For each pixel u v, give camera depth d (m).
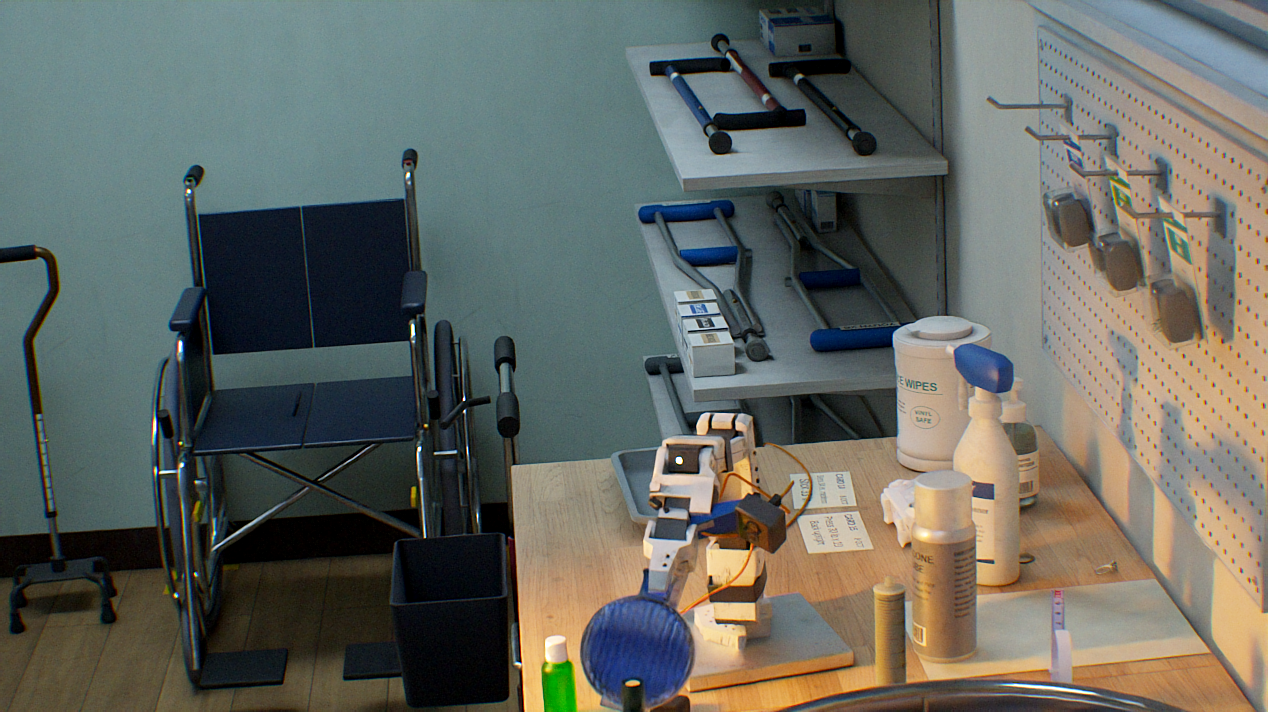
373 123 4.915
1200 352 2.287
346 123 4.911
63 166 4.888
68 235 4.930
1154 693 2.250
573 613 2.541
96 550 5.123
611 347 5.089
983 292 3.464
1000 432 2.515
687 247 4.576
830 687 2.316
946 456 2.902
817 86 4.301
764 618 2.404
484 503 5.164
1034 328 3.134
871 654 2.389
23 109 4.848
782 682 2.335
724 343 3.711
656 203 4.976
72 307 4.974
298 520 5.139
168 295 4.983
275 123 4.899
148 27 4.822
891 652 2.205
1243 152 2.095
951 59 3.570
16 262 4.937
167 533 5.125
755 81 4.232
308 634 4.739
